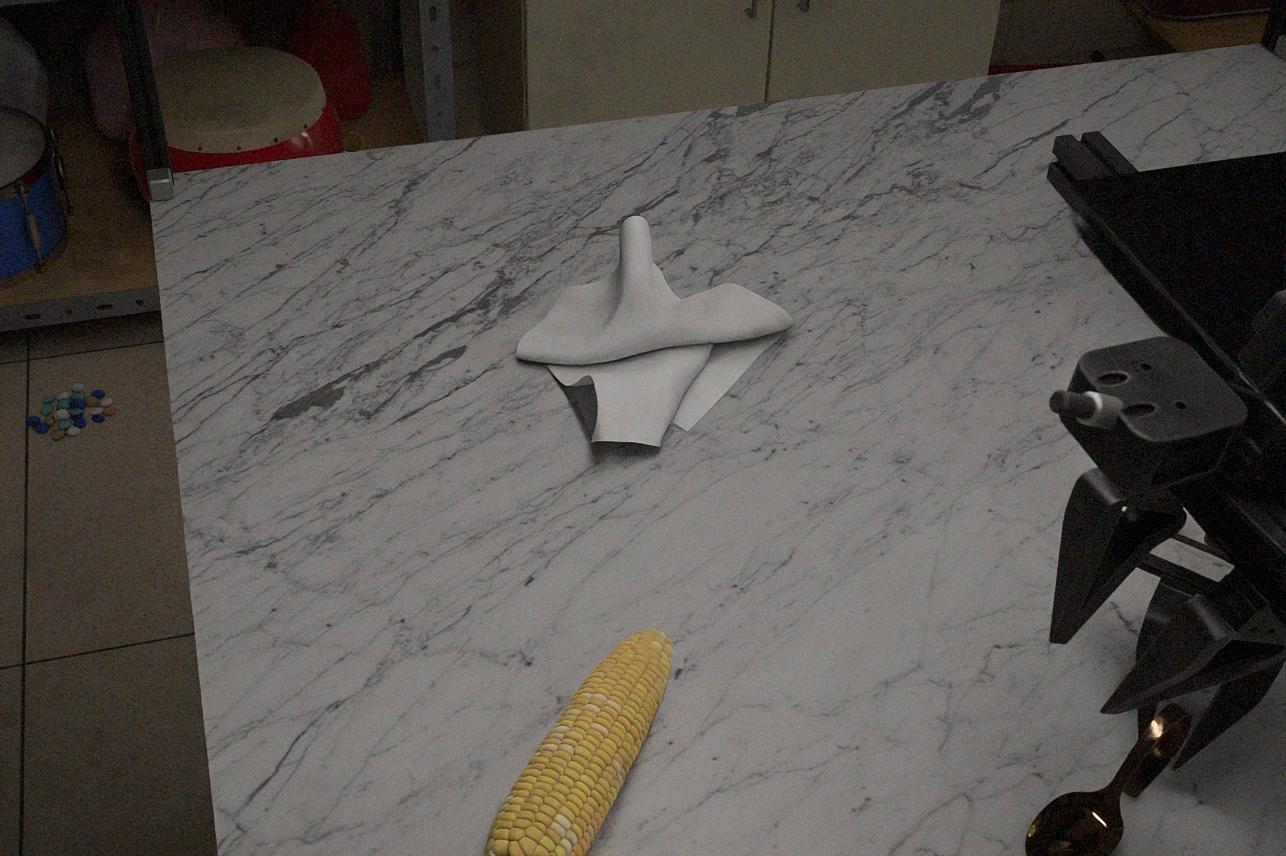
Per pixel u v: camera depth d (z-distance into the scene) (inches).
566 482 39.89
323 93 91.77
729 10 96.05
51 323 89.60
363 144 95.28
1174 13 114.94
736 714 34.39
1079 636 36.40
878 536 38.72
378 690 34.63
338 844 31.61
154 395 89.37
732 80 99.18
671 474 40.23
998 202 50.44
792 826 32.23
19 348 92.27
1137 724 34.49
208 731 33.66
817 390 42.97
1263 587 23.11
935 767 33.46
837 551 38.29
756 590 37.23
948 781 33.19
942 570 37.89
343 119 103.20
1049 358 44.33
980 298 46.43
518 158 51.69
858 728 34.19
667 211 49.52
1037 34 122.15
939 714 34.55
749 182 50.95
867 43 100.16
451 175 50.78
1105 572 26.39
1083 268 47.75
